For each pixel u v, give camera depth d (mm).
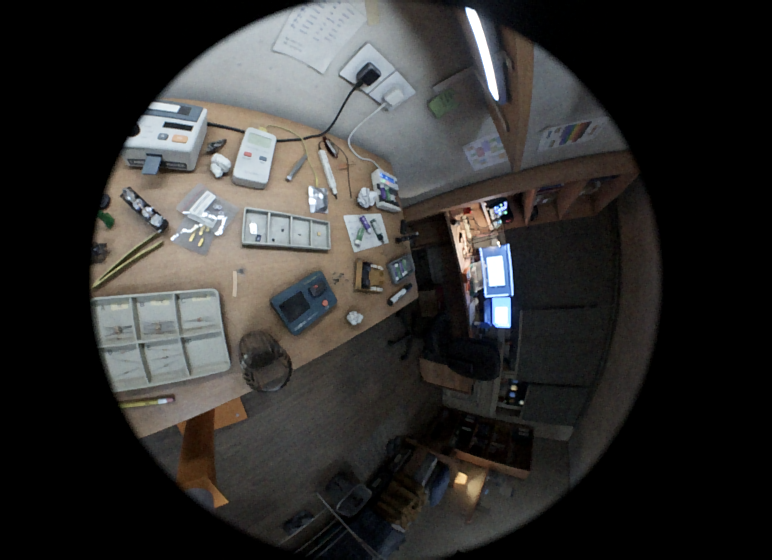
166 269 132
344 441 1100
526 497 777
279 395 818
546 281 1416
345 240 376
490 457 1589
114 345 62
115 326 70
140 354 88
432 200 1096
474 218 1396
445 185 890
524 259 1554
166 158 100
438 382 1875
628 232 603
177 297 141
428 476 1228
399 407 1703
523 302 1639
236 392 183
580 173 450
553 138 355
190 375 133
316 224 317
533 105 238
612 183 439
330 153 345
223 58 84
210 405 149
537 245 1421
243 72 125
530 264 1516
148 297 110
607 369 846
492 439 1785
